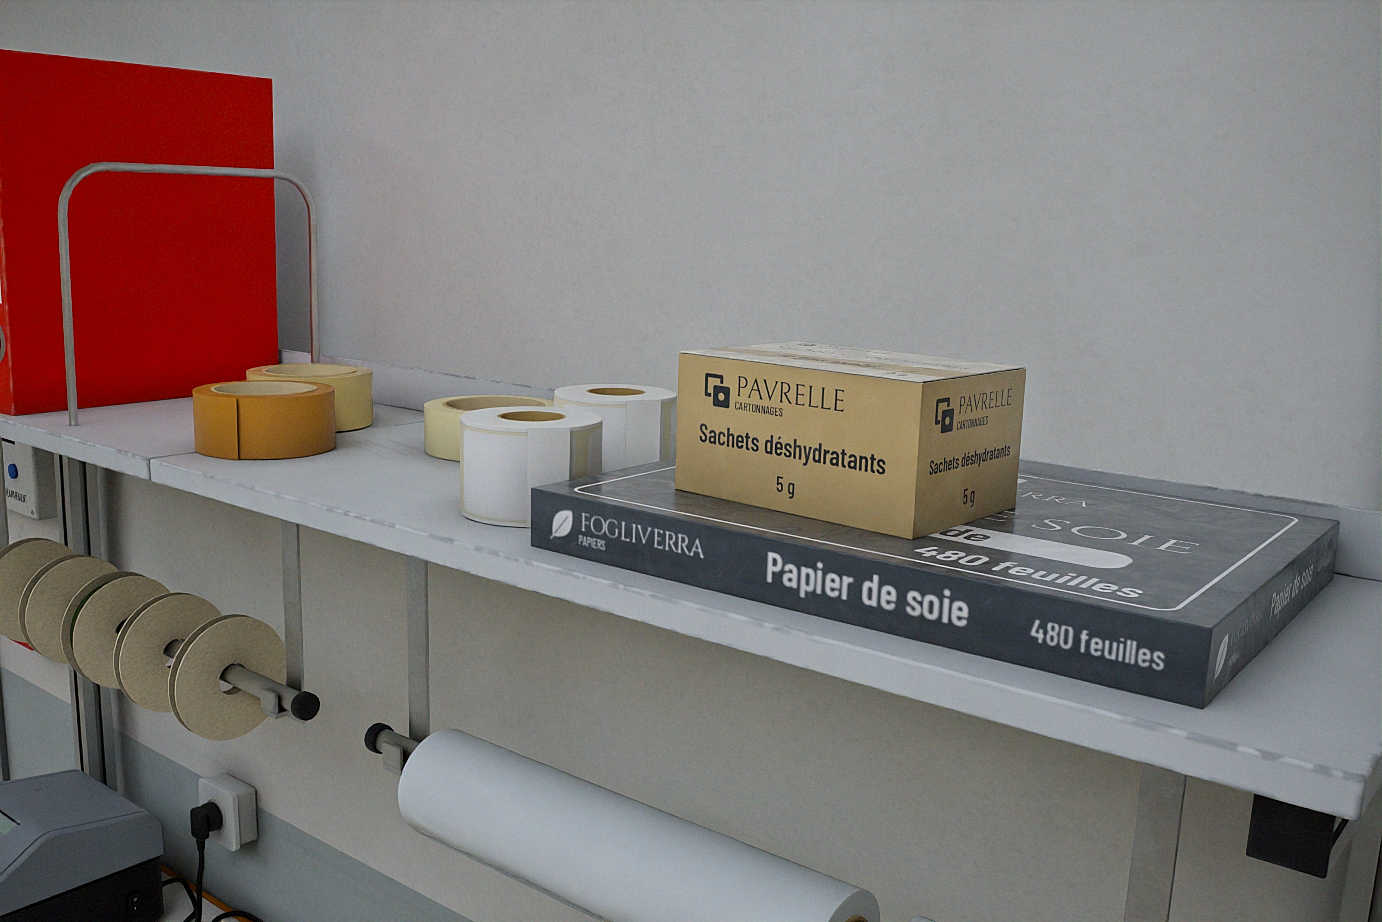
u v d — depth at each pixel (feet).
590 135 3.730
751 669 3.615
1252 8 2.577
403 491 2.869
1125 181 2.787
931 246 3.100
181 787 5.761
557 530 2.380
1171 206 2.733
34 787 5.424
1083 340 2.894
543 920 4.314
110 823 5.179
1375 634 2.041
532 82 3.846
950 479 2.165
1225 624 1.729
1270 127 2.587
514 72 3.887
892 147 3.129
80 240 3.785
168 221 4.009
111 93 3.796
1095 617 1.769
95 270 3.836
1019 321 2.984
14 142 3.584
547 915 4.298
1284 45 2.549
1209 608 1.763
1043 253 2.926
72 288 3.786
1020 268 2.965
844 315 3.277
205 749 5.577
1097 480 2.679
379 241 4.385
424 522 2.591
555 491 2.381
